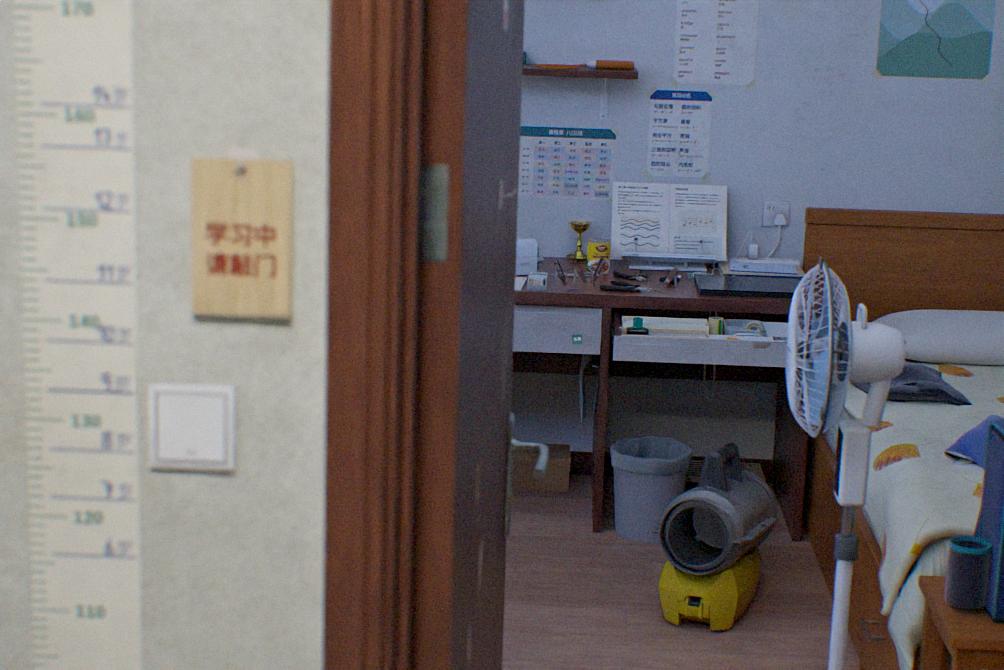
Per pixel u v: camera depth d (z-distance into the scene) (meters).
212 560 1.746
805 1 5.576
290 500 1.729
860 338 3.482
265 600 1.753
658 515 5.265
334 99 1.622
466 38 1.747
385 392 1.687
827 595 4.909
